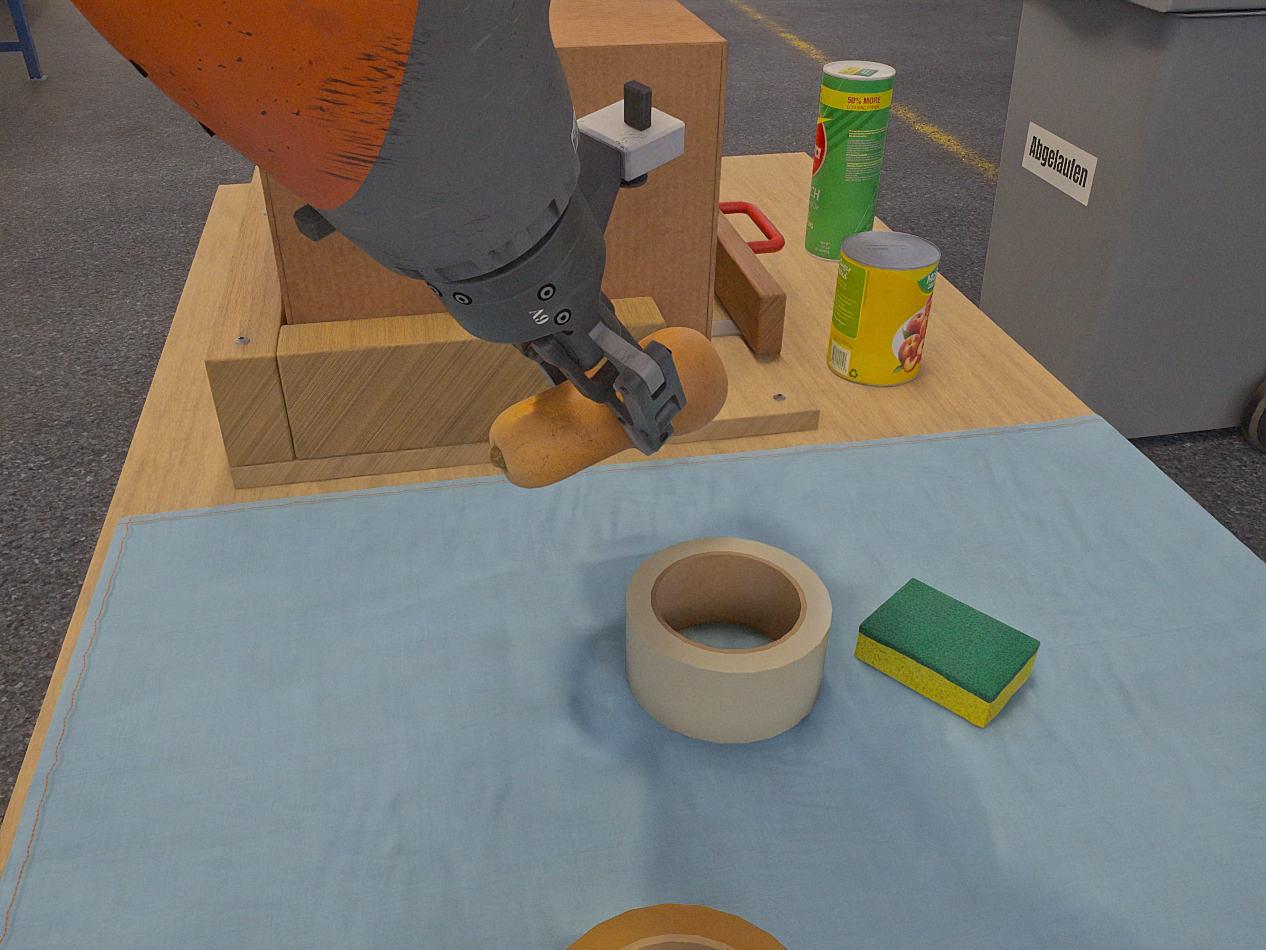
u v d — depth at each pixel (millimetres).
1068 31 1957
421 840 490
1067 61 1973
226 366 673
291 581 643
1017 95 2152
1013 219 2232
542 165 368
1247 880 476
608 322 459
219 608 622
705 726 534
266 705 559
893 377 846
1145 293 1989
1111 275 1953
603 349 459
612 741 540
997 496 723
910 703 564
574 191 421
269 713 554
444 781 518
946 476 743
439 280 396
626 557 665
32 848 485
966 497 722
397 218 355
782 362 845
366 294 720
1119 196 1880
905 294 806
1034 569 658
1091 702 565
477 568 655
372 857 482
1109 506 715
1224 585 647
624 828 496
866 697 567
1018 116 2159
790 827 498
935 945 449
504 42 315
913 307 815
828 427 798
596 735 542
